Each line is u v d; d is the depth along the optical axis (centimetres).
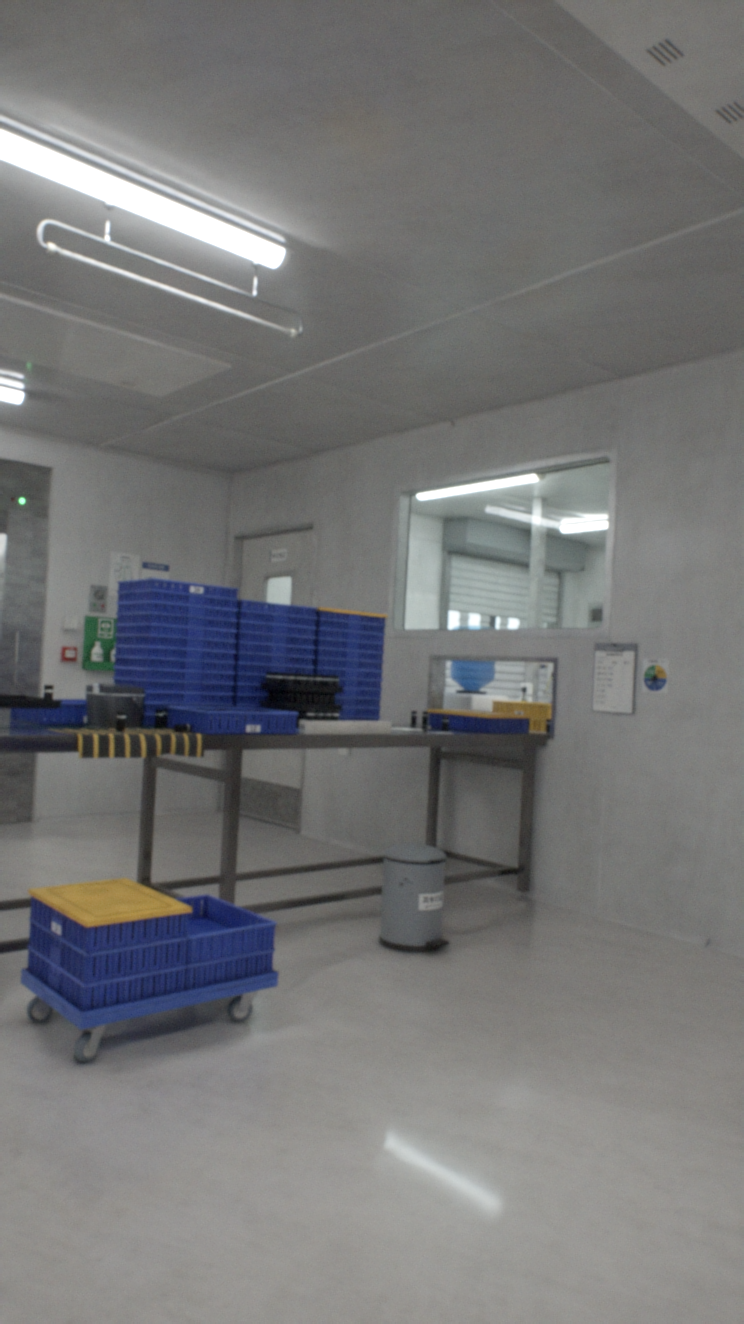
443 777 502.4
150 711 357.5
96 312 379.3
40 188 281.8
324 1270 161.2
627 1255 170.0
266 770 642.0
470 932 383.6
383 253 313.2
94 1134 203.7
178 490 652.9
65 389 489.0
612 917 416.2
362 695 429.0
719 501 387.7
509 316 361.5
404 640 531.6
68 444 599.5
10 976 302.0
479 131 241.1
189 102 235.2
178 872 467.5
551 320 363.2
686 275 318.1
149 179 273.4
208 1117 214.0
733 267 310.4
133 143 254.9
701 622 391.3
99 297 363.6
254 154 257.3
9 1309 147.6
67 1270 157.7
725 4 189.8
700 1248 173.3
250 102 233.9
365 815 550.1
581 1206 185.2
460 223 290.1
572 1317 152.5
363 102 231.5
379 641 435.3
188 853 516.6
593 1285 160.9
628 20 195.8
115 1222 172.0
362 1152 201.9
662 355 394.8
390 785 534.6
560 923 405.7
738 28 196.5
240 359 427.7
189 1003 255.3
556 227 289.5
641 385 419.4
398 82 223.0
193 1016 275.5
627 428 423.9
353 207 283.6
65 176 264.4
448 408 487.9
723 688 382.3
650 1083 245.0
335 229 298.1
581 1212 183.1
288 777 621.9
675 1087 243.3
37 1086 225.2
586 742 432.6
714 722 384.6
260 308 366.2
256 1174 190.8
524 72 216.9
